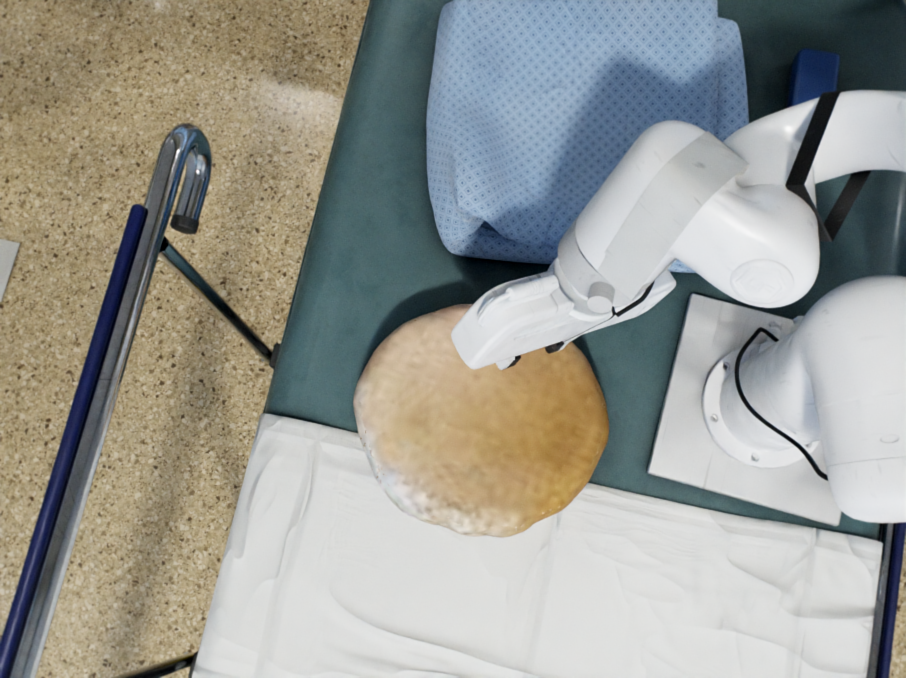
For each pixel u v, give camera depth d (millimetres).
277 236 1743
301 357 942
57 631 1602
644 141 598
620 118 963
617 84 965
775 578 890
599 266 654
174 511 1641
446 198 932
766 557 894
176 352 1700
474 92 949
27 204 1762
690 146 598
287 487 911
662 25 938
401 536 902
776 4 1016
